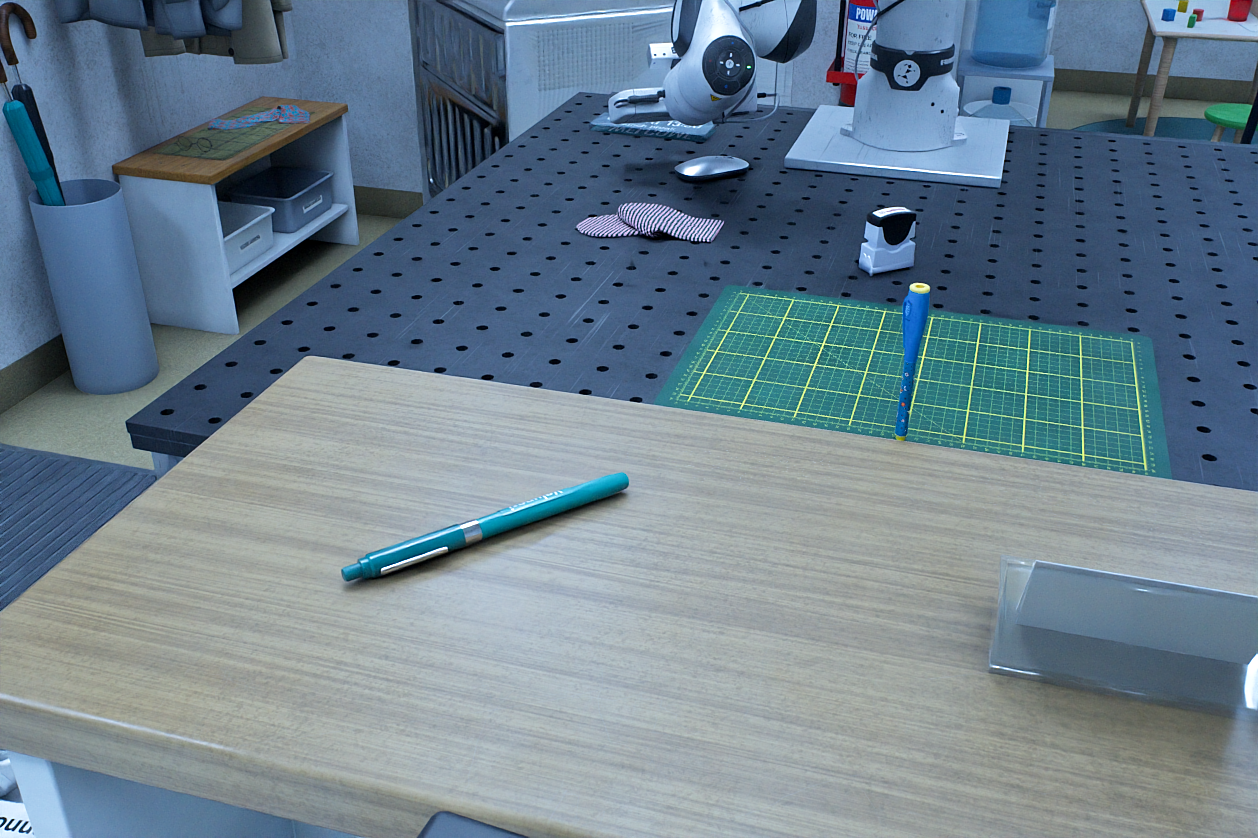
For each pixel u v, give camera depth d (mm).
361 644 477
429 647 475
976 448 1058
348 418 634
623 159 1784
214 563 523
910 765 422
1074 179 1712
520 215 1574
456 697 451
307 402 649
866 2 3165
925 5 1685
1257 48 5271
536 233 1517
